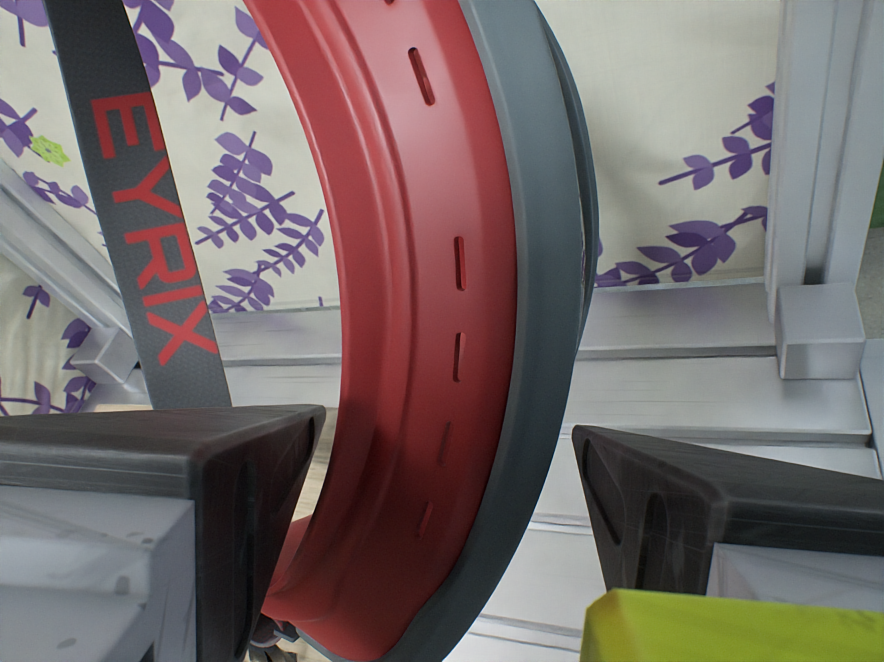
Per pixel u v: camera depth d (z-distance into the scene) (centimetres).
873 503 5.5
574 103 12.0
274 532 8.4
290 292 53.0
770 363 35.9
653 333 39.9
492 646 31.7
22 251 51.0
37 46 38.1
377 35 7.3
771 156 32.5
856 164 28.0
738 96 30.8
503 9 7.1
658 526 6.9
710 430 34.8
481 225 7.5
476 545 8.6
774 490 5.6
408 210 7.6
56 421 6.6
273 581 12.3
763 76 29.7
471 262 7.6
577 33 30.1
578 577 32.3
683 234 38.4
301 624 11.0
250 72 36.1
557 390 8.0
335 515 9.2
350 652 10.4
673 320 40.0
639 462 7.5
